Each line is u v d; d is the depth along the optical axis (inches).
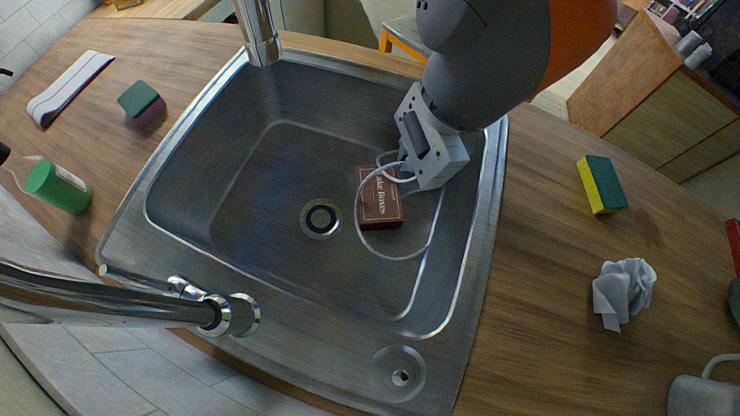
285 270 19.30
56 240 11.76
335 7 50.82
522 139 16.56
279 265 19.42
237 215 20.77
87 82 17.43
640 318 11.86
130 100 14.95
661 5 76.26
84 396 3.67
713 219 15.35
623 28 94.50
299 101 21.96
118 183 13.71
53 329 4.91
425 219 21.50
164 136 15.24
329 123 23.24
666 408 9.41
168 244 12.40
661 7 77.07
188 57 18.57
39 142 14.77
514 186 15.01
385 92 18.25
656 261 13.44
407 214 21.59
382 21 50.81
